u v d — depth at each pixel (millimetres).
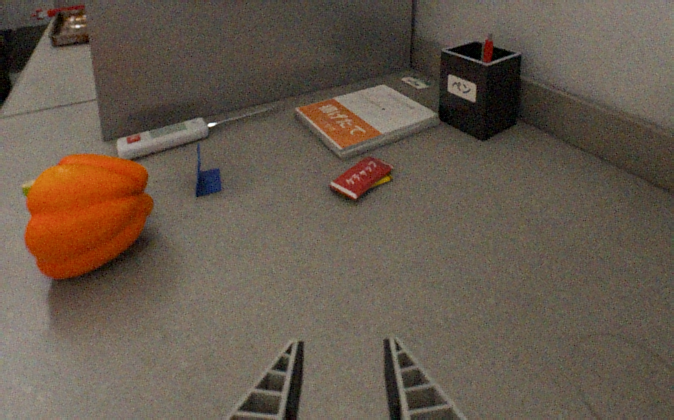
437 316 286
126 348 264
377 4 701
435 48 708
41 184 306
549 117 529
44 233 290
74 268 302
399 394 120
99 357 259
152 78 530
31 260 332
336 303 295
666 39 419
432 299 299
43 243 289
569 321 283
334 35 665
